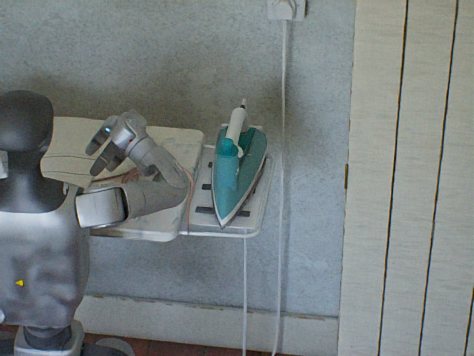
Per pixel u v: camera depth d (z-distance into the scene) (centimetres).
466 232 251.8
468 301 262.7
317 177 312.2
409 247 256.5
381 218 253.1
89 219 224.0
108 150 253.4
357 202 251.6
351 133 241.7
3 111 212.4
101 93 307.3
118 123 243.9
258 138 272.4
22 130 211.4
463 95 232.4
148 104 307.0
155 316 348.2
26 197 221.2
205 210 262.8
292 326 342.1
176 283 341.8
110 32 296.1
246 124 271.9
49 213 221.5
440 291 262.3
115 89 305.9
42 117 214.7
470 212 248.6
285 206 319.4
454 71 229.6
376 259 259.8
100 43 298.4
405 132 239.5
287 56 292.2
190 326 348.4
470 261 256.1
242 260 332.9
